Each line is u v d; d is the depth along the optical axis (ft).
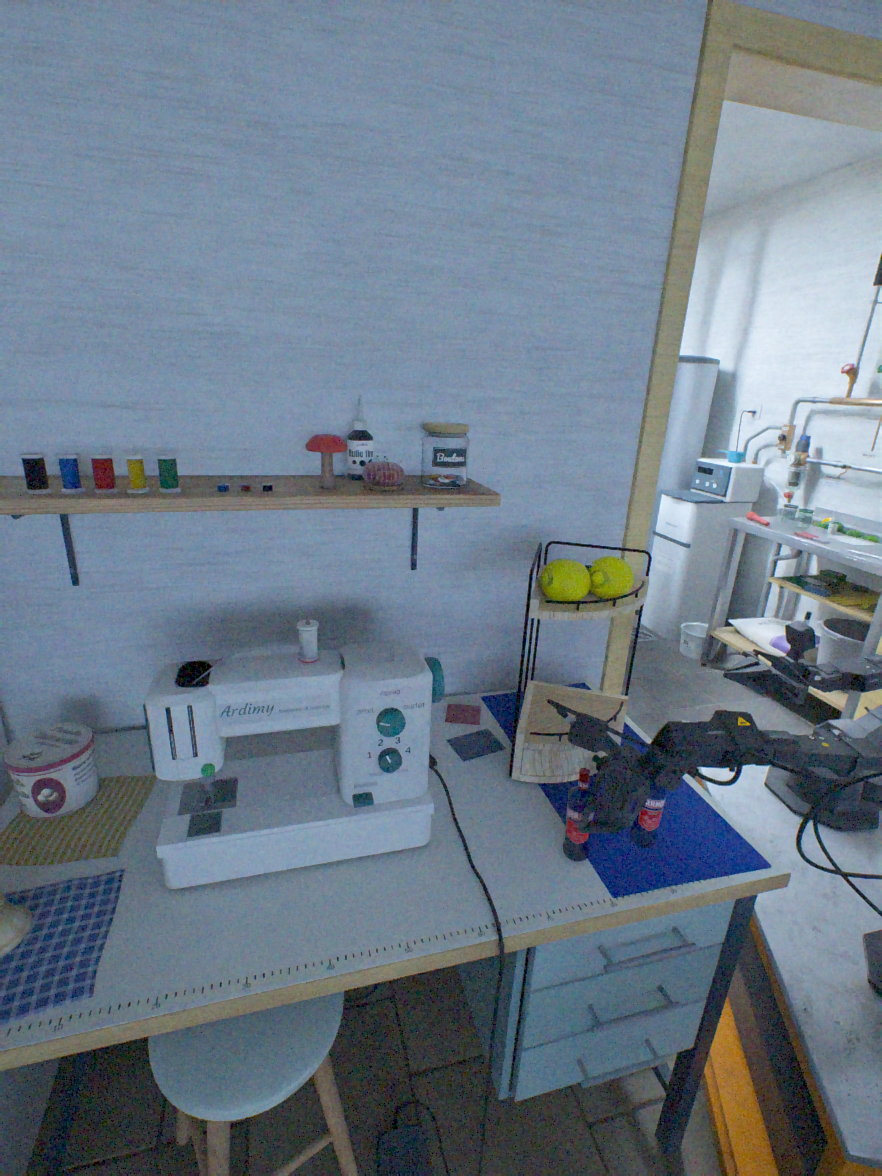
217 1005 2.140
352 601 3.917
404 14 2.912
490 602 4.202
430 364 3.524
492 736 3.819
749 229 11.063
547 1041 2.888
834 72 3.558
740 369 11.447
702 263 12.297
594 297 3.647
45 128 2.705
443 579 4.040
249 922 2.455
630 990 2.927
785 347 10.423
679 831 3.059
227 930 2.416
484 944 2.413
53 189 2.786
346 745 2.652
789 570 10.580
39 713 3.620
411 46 2.964
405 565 3.929
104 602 3.496
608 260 3.592
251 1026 2.971
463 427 3.160
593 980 2.816
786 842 3.579
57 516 3.271
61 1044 2.011
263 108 2.892
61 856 2.745
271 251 3.108
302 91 2.910
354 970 2.274
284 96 2.897
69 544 3.304
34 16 2.570
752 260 11.032
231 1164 3.588
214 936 2.388
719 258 11.830
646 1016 2.832
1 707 3.547
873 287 8.858
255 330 3.215
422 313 3.413
